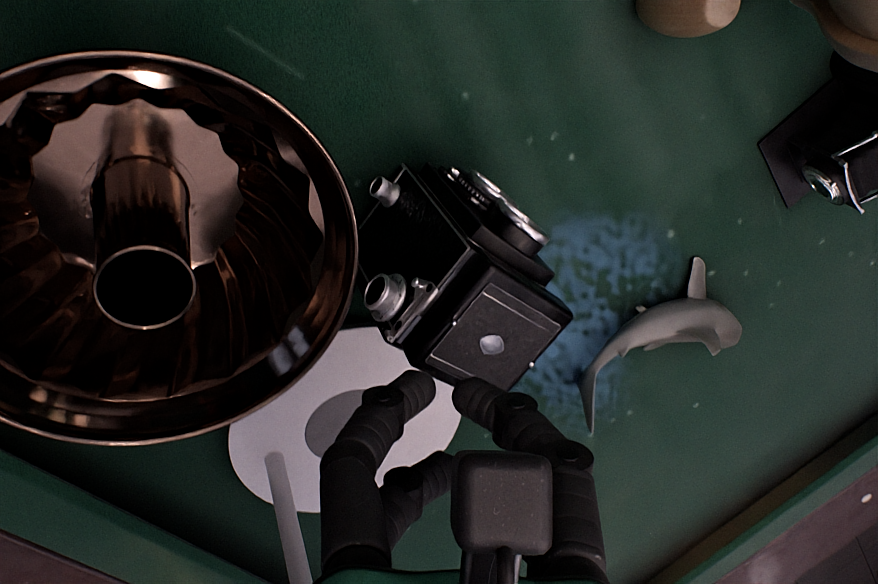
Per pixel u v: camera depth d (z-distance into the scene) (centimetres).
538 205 53.0
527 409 26.4
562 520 21.0
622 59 48.8
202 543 60.0
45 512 47.4
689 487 81.5
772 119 56.2
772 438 81.9
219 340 44.2
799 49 53.4
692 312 60.5
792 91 55.4
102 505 49.3
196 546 56.5
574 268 57.6
